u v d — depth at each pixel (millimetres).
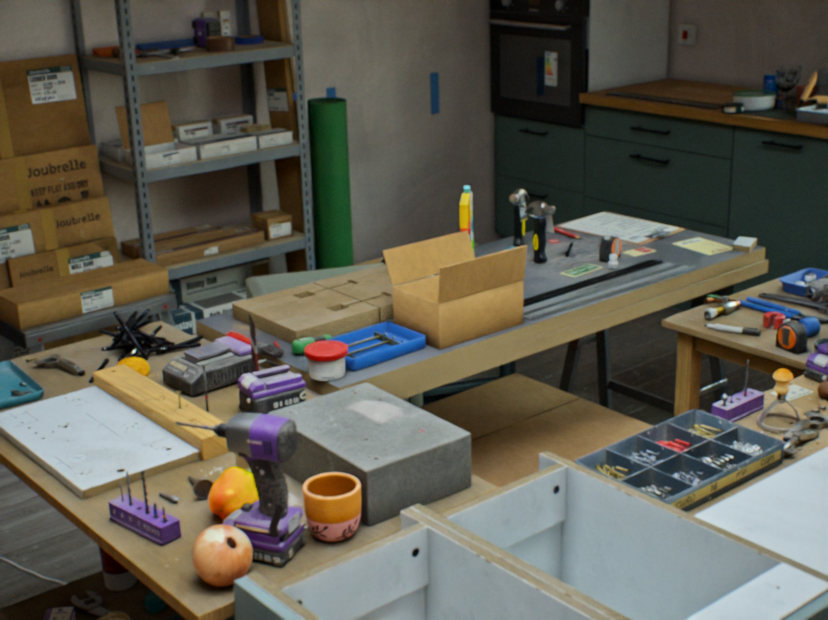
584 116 5489
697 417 2287
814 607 1607
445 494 2027
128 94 4262
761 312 3158
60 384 2555
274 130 4790
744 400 2344
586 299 3026
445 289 2710
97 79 4598
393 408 2134
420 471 1979
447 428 2049
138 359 2582
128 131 4327
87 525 1975
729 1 5427
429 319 2755
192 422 2241
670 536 1868
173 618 2664
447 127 5767
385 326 2852
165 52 4460
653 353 4891
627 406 4399
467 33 5709
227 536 1772
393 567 1810
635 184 5332
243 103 5020
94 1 4519
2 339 4088
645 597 1942
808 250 4727
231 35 4825
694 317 3136
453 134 5801
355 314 2885
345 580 1754
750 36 5384
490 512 1920
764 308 3150
